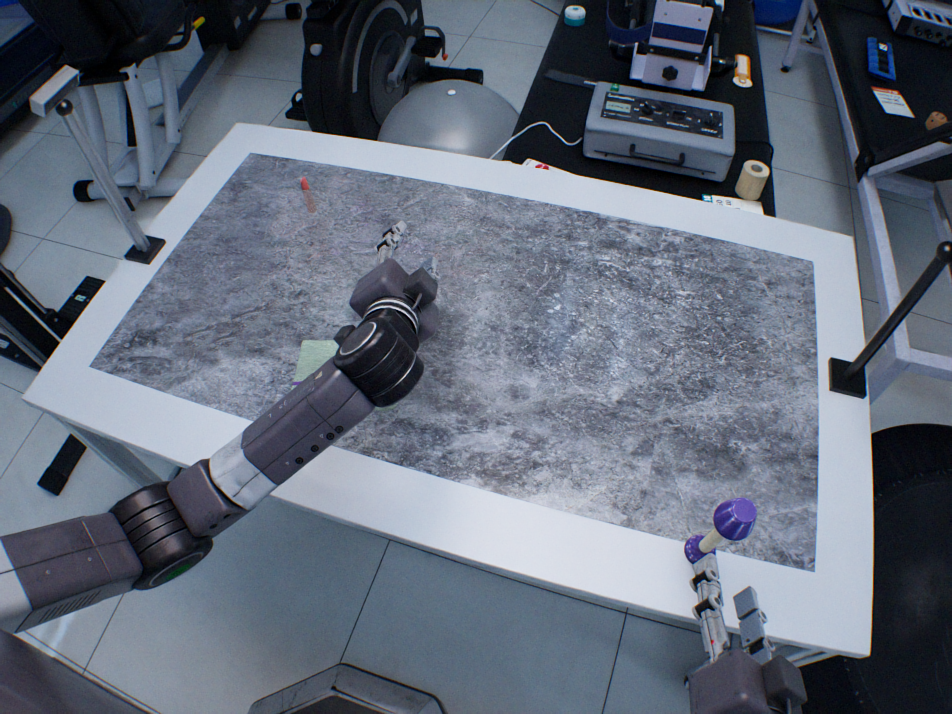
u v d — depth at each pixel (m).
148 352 0.950
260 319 0.981
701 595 0.559
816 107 2.514
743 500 0.614
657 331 0.946
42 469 1.597
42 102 0.757
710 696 0.452
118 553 0.535
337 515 0.791
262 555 1.461
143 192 2.176
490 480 0.814
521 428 0.857
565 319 0.964
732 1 2.038
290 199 1.148
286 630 1.356
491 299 0.991
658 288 0.996
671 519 0.773
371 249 1.063
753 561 0.736
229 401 0.893
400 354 0.600
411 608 1.385
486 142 1.692
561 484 0.807
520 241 1.064
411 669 1.305
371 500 0.802
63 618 1.355
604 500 0.792
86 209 2.245
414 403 0.885
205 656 1.317
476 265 1.034
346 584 1.419
